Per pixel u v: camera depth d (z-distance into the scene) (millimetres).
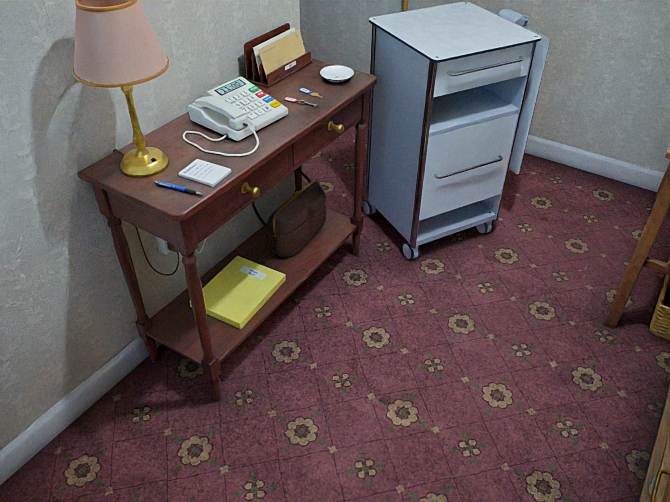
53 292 1630
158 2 1582
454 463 1757
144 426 1845
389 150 2329
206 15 1746
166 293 2049
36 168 1450
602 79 2733
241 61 1950
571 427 1854
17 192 1429
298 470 1736
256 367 2027
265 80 1940
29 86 1359
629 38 2578
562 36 2728
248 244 2266
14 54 1302
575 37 2699
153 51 1336
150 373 2003
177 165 1556
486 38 2013
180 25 1675
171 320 1960
